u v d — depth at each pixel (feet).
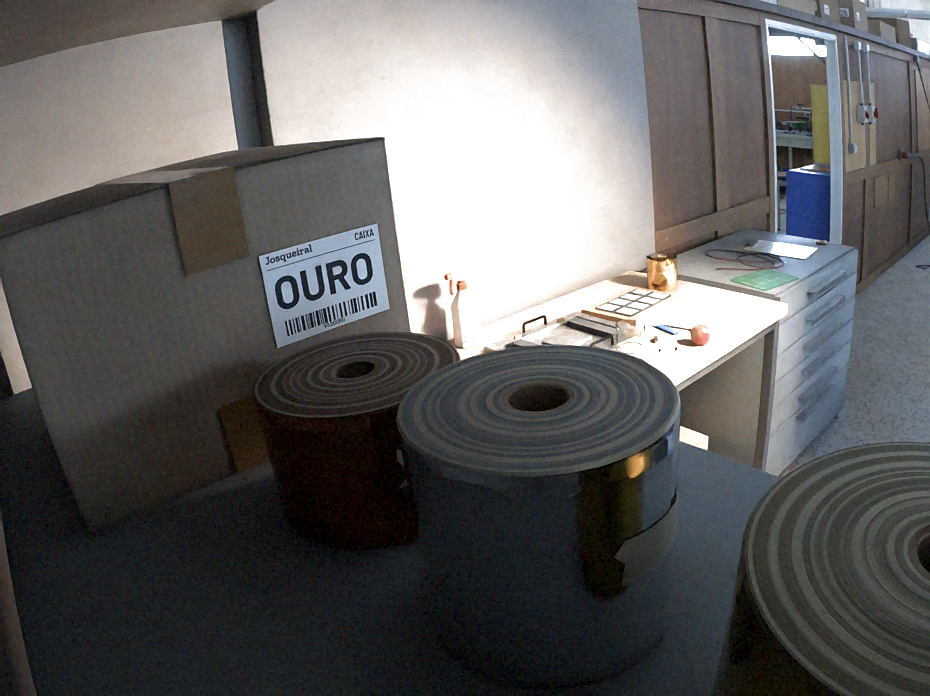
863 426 9.794
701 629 0.986
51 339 1.236
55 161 4.211
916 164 18.267
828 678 0.427
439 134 6.395
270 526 1.388
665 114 8.666
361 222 1.662
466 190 6.781
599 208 8.134
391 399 1.218
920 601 0.471
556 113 7.300
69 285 1.238
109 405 1.356
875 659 0.430
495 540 0.820
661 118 8.628
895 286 15.845
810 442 9.243
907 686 0.394
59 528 1.413
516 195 7.224
